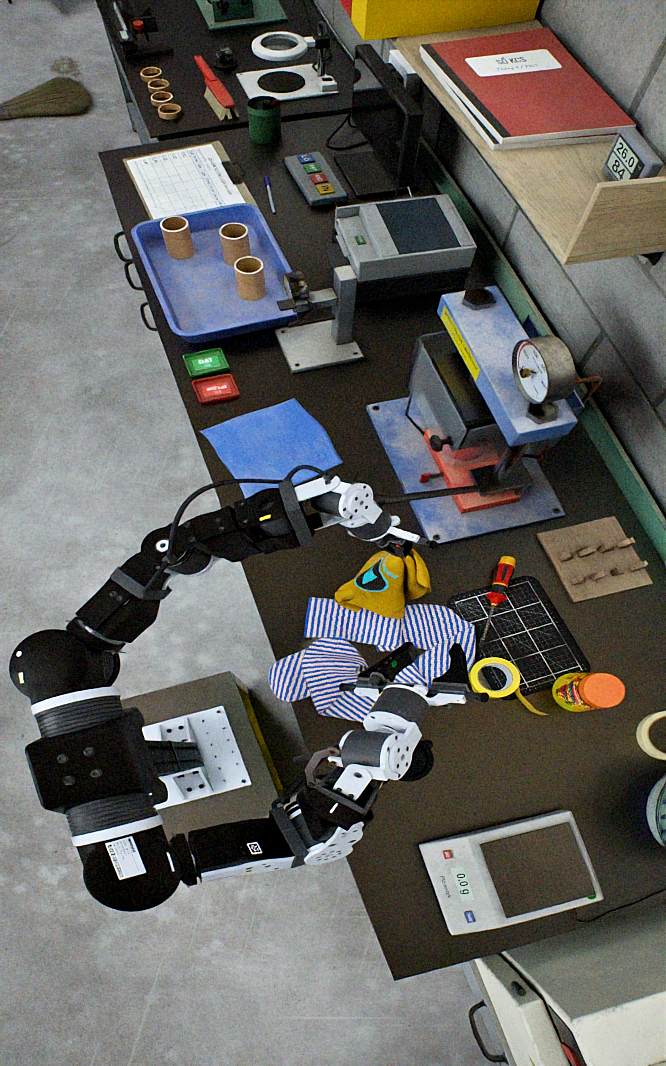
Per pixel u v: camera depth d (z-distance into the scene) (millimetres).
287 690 1298
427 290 1633
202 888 1875
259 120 1759
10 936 1809
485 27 1153
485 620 1355
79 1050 1713
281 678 1307
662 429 1308
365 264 1497
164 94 1910
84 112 3026
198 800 1530
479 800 1237
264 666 2106
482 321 1141
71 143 2940
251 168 1803
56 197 2806
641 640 1349
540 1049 1090
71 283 2632
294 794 1973
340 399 1540
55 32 3256
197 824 1511
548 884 1128
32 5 3318
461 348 1156
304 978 1787
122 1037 1723
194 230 1704
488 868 1139
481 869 1147
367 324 1616
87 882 805
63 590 2184
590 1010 1015
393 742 780
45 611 2159
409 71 1637
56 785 832
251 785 1544
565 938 1364
